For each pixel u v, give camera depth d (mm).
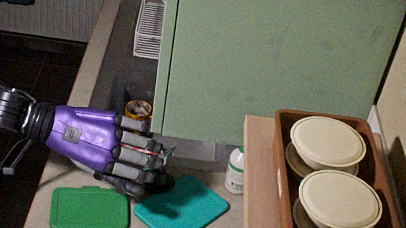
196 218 1640
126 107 2070
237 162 1677
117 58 2150
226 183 1739
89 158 1492
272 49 1007
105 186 1697
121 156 1494
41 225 1568
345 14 965
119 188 1521
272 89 1051
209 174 1785
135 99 2170
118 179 1522
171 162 1799
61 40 3700
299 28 983
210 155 2089
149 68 2131
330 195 779
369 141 888
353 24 975
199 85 1053
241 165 1675
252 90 1054
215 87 1054
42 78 3532
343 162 835
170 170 1776
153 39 2269
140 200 1675
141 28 2314
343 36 988
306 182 797
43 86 3479
